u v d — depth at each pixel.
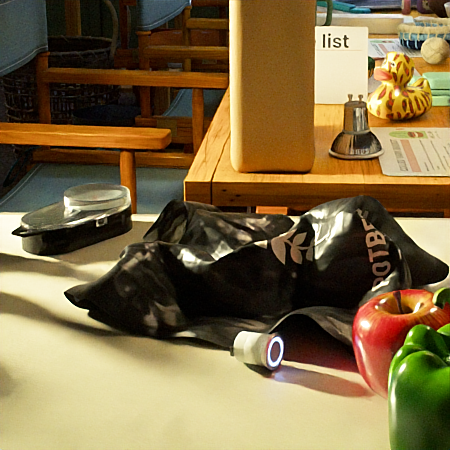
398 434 0.551
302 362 0.742
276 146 1.133
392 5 2.501
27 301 0.841
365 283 0.811
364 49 1.487
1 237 0.986
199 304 0.820
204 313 0.809
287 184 1.108
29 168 2.365
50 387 0.701
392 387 0.552
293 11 1.095
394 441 0.556
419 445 0.539
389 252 0.808
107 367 0.731
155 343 0.769
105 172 2.320
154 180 2.280
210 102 3.096
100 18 6.335
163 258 0.843
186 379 0.715
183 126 2.698
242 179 1.115
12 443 0.632
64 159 2.364
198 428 0.652
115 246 0.967
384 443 0.638
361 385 0.710
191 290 0.829
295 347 0.765
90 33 6.346
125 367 0.731
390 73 1.375
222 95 3.151
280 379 0.717
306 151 1.133
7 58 2.152
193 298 0.825
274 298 0.818
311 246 0.838
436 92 1.475
